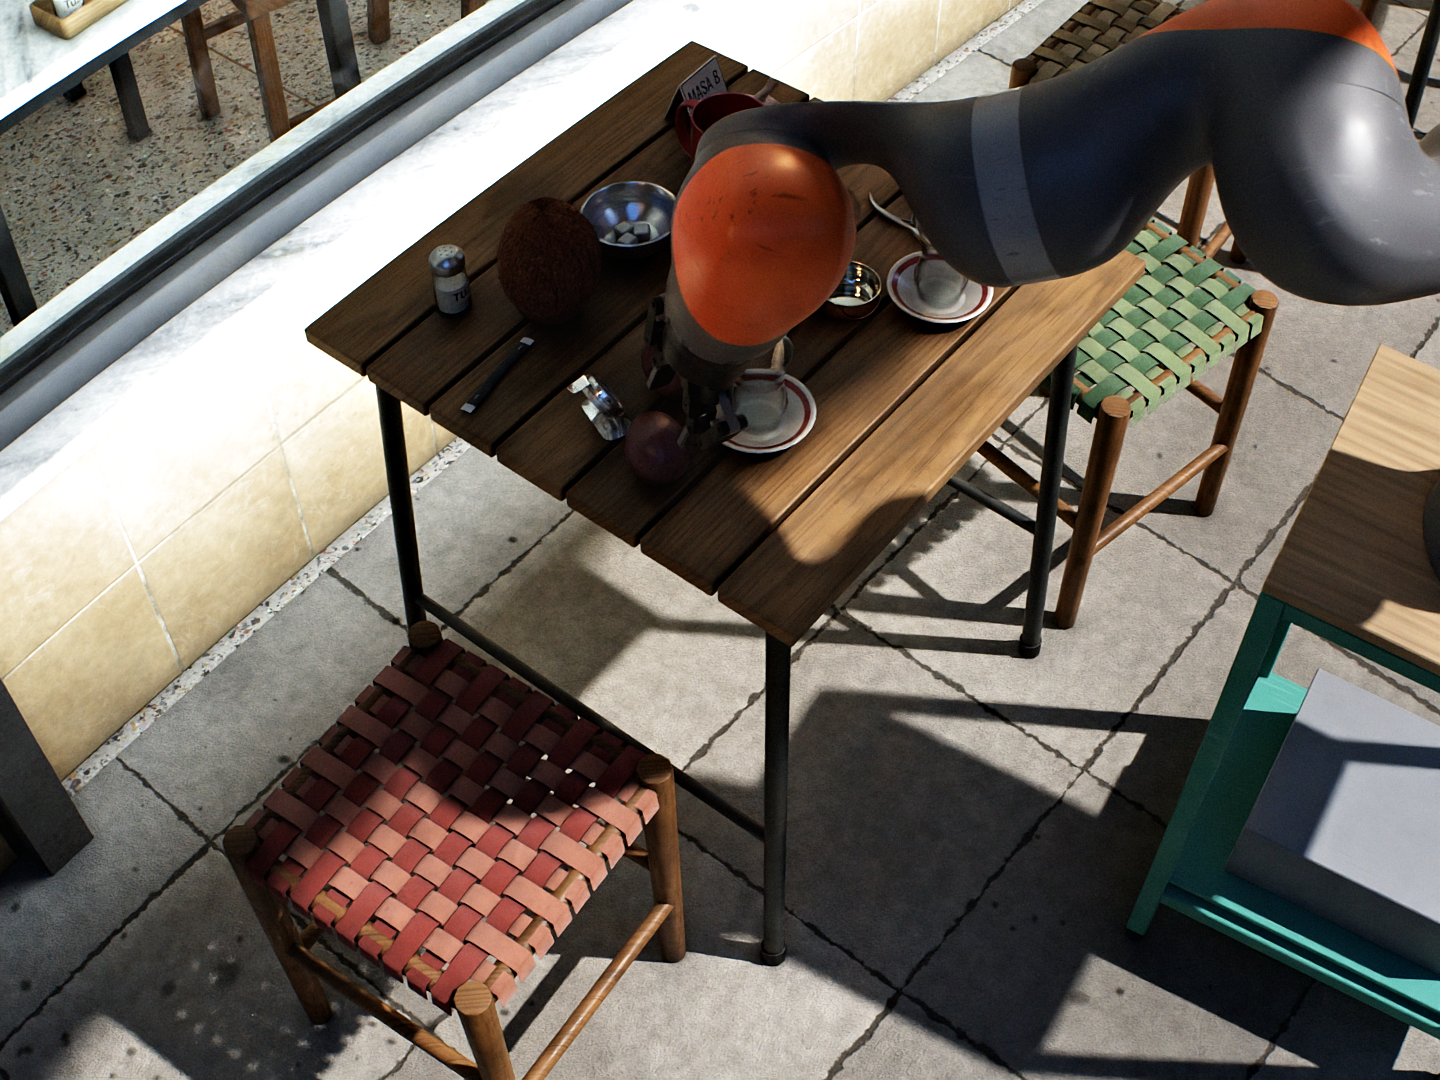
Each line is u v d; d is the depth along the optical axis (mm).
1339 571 1570
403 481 1897
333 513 2396
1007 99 1133
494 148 2234
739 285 1195
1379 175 1044
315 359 2179
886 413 1668
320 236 2050
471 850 1713
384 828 1720
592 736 1787
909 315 1737
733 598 1534
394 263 1753
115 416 1894
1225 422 2361
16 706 1899
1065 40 2490
